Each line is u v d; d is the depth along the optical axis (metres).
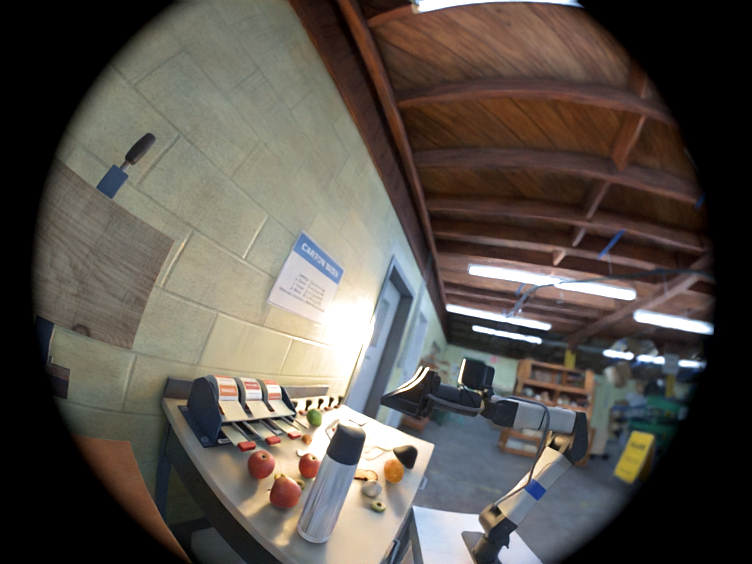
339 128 0.983
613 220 1.436
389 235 1.740
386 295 2.298
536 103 1.081
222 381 0.503
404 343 2.673
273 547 0.185
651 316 1.529
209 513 0.259
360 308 1.497
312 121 0.821
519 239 2.254
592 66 0.631
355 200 1.233
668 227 1.096
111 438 0.277
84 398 0.235
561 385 3.231
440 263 3.644
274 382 0.695
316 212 0.969
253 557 0.191
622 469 1.299
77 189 0.169
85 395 0.240
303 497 0.340
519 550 0.243
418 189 2.004
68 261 0.170
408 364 3.704
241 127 0.563
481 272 2.795
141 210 0.375
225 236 0.611
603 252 1.715
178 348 0.506
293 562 0.166
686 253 1.133
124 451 0.165
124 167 0.259
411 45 1.037
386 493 0.440
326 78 0.813
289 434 0.547
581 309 3.249
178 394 0.480
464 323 7.602
